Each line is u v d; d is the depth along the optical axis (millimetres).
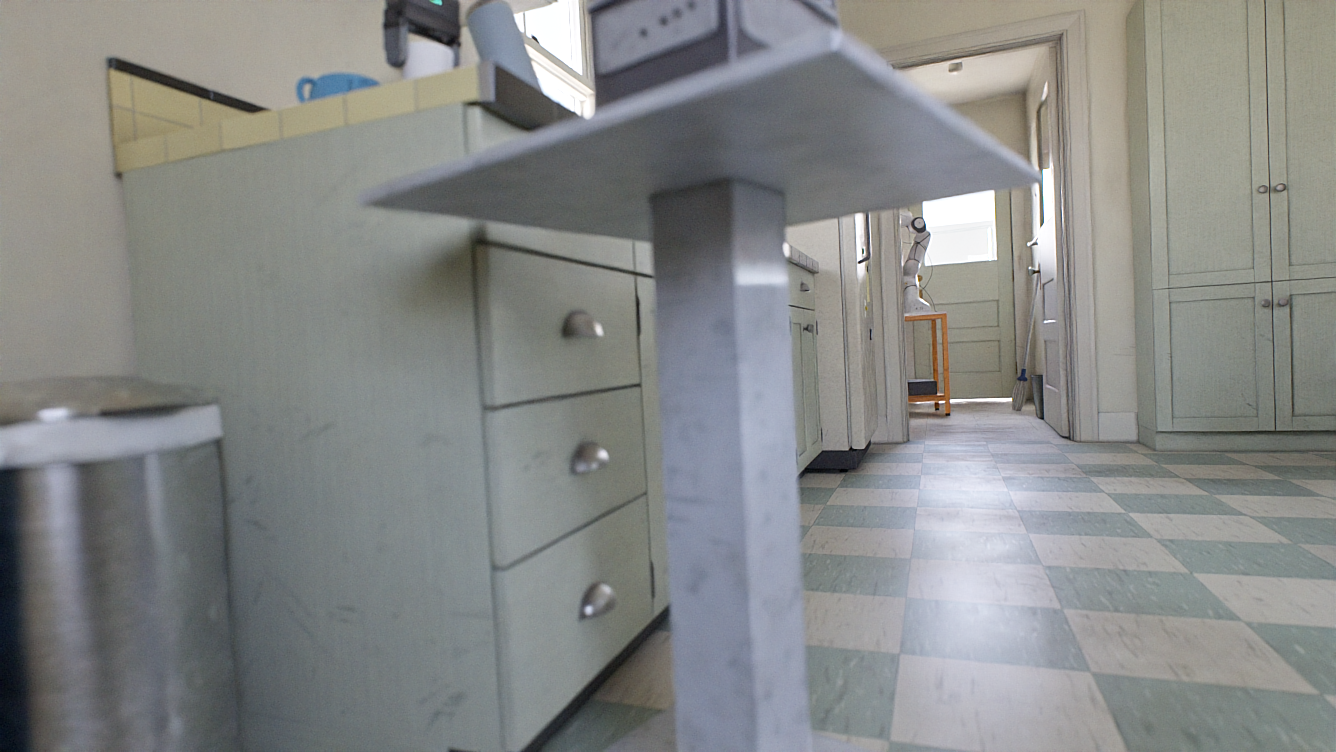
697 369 706
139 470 742
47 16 992
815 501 2634
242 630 1015
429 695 903
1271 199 3078
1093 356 3629
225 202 985
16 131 954
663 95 463
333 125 912
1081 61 3586
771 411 717
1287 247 3066
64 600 694
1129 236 3566
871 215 3994
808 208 842
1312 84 3016
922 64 3908
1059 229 3786
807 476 3134
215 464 857
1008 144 6060
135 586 736
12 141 949
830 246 3129
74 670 699
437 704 899
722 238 679
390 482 908
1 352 929
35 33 978
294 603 977
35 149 973
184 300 1023
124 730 725
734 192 673
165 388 794
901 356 3963
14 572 676
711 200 684
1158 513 2215
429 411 881
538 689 914
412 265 879
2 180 937
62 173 1002
